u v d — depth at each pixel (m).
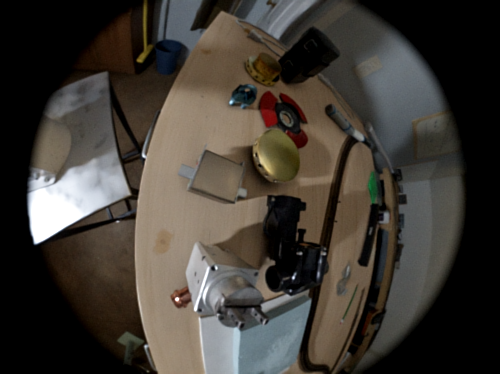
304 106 0.292
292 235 0.167
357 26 0.183
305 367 0.212
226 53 0.199
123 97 0.852
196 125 0.162
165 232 0.132
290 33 0.325
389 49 0.200
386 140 0.716
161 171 0.137
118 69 0.723
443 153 0.546
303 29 0.260
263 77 0.213
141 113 0.946
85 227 0.357
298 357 0.203
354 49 0.263
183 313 0.123
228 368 0.124
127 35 0.456
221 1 0.517
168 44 0.842
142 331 0.683
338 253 0.301
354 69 0.337
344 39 0.243
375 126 0.621
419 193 1.326
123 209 0.834
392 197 1.076
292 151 0.192
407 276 1.202
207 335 0.126
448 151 0.489
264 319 0.057
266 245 0.193
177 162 0.147
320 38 0.154
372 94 0.419
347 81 0.405
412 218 1.382
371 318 0.972
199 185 0.129
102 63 0.594
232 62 0.203
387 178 1.145
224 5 0.554
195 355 0.113
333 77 0.408
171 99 0.147
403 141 0.655
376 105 0.470
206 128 0.168
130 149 0.895
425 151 0.641
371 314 0.999
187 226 0.145
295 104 0.256
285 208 0.168
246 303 0.067
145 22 0.447
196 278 0.091
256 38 0.238
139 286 0.107
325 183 0.289
